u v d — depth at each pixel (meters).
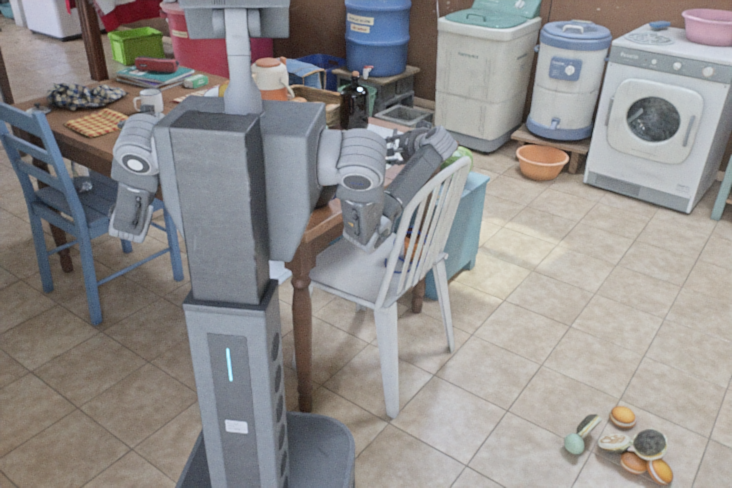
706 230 3.390
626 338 2.608
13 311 2.683
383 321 2.081
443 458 2.068
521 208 3.563
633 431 2.182
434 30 4.649
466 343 2.561
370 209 1.408
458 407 2.262
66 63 5.819
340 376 2.385
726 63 3.101
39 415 2.193
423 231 1.969
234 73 1.169
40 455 2.048
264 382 1.298
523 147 3.997
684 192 3.468
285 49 5.577
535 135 4.061
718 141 3.459
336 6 5.074
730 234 3.357
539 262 3.087
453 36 3.937
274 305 1.280
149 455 2.056
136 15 5.217
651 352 2.535
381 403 2.271
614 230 3.371
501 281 2.942
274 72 2.116
